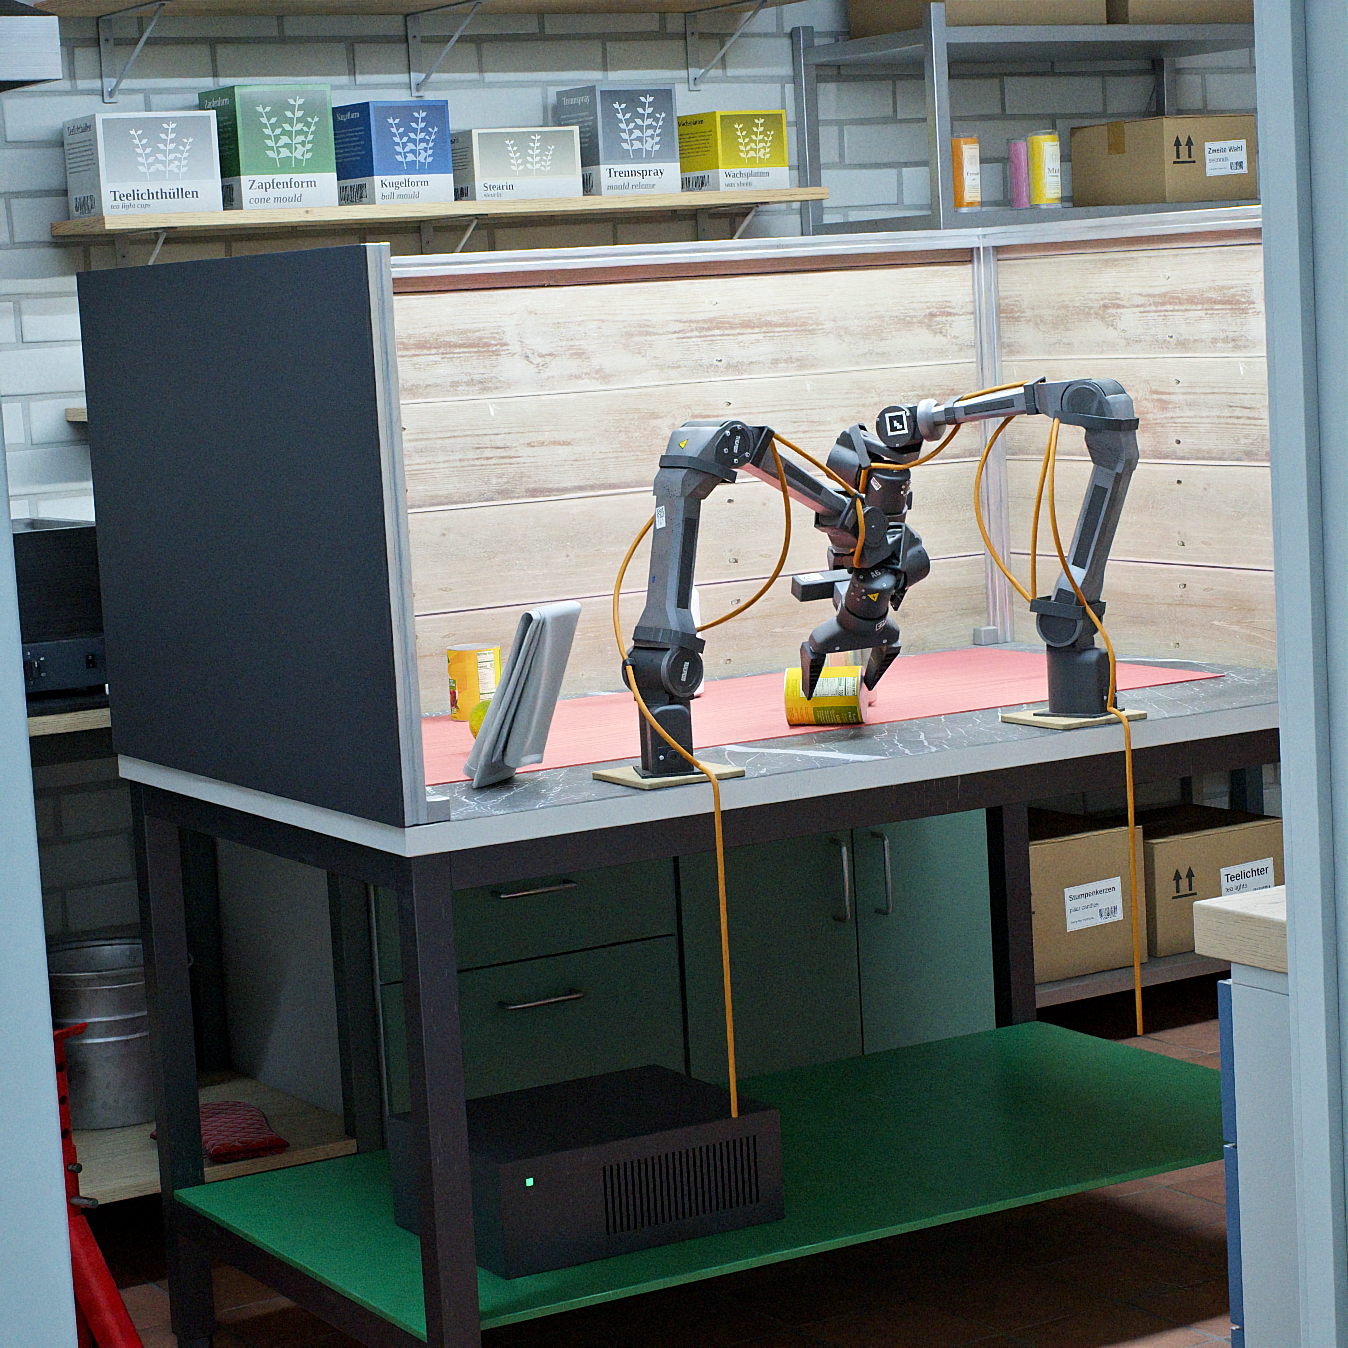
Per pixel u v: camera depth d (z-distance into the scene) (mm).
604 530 4853
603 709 4634
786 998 5324
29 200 5278
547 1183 4034
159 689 4312
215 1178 4848
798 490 4064
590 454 4832
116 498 4375
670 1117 4179
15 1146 1352
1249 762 4326
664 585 3927
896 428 4299
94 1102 5101
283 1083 5315
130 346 4269
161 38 5377
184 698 4237
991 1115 4672
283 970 5265
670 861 5191
